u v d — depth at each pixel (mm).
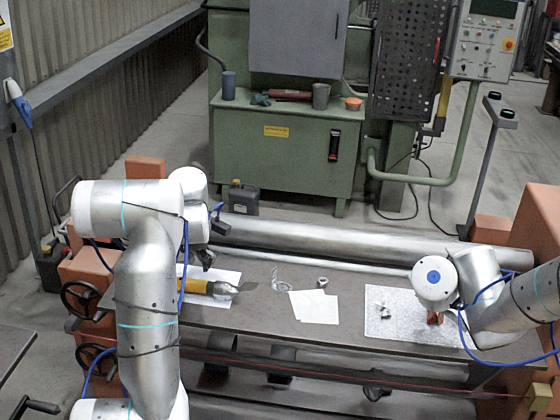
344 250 1627
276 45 3153
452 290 1045
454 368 2168
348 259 1687
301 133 3320
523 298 908
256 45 3171
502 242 3310
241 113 3312
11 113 2382
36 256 2808
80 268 1624
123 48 3662
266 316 1435
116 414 831
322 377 1744
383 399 2016
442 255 1590
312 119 3260
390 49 3093
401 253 1604
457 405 1995
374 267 1669
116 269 834
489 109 2975
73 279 1639
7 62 2288
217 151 3477
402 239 1618
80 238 1756
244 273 1595
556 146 5005
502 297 963
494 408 1780
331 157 3358
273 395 2014
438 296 1048
